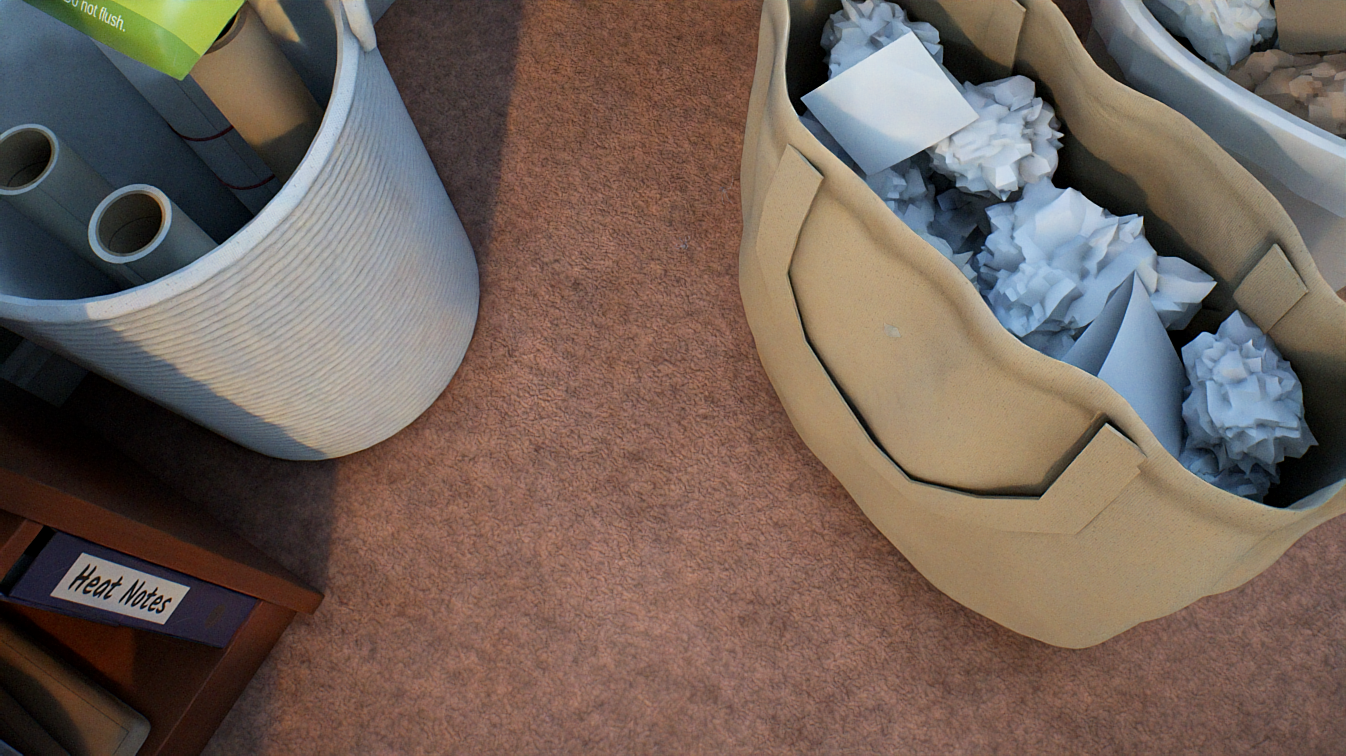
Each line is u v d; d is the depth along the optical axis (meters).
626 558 0.996
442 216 0.961
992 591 0.841
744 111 1.206
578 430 1.049
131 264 0.719
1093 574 0.709
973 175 0.758
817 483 1.027
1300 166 0.727
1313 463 0.727
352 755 0.918
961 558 0.845
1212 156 0.668
